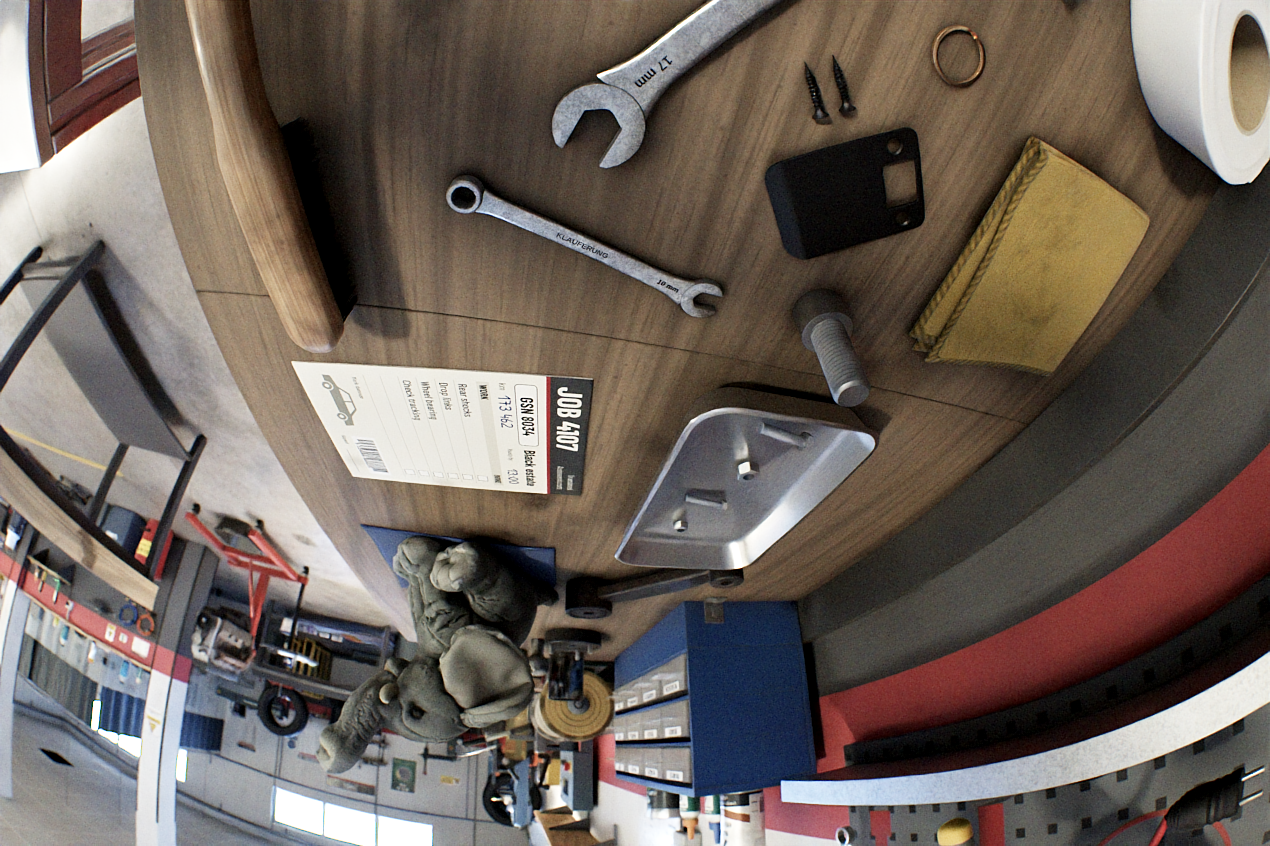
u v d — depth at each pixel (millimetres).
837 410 296
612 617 740
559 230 215
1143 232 170
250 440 1904
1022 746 218
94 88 125
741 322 267
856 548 544
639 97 165
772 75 159
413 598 494
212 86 109
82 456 2122
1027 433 350
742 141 184
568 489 408
